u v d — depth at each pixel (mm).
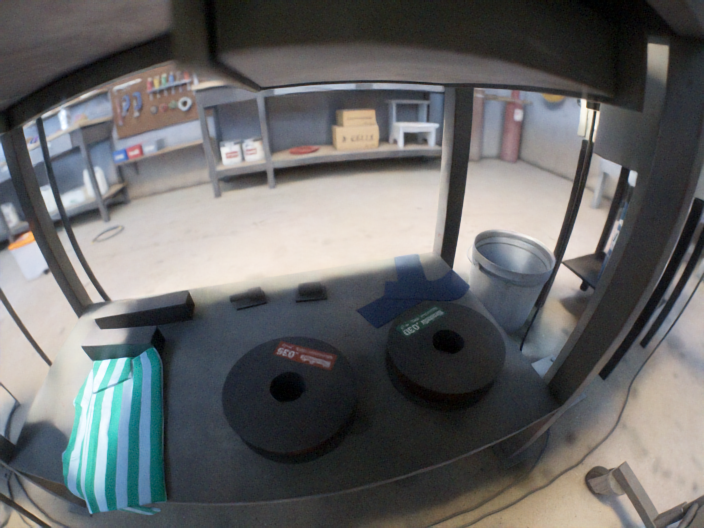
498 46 154
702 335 593
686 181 146
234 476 301
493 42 152
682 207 159
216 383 437
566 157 2374
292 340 454
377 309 586
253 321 571
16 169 355
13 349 704
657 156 174
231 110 2264
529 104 2543
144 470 276
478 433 343
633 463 367
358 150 2282
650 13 111
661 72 174
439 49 153
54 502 301
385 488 480
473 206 1743
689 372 498
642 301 232
